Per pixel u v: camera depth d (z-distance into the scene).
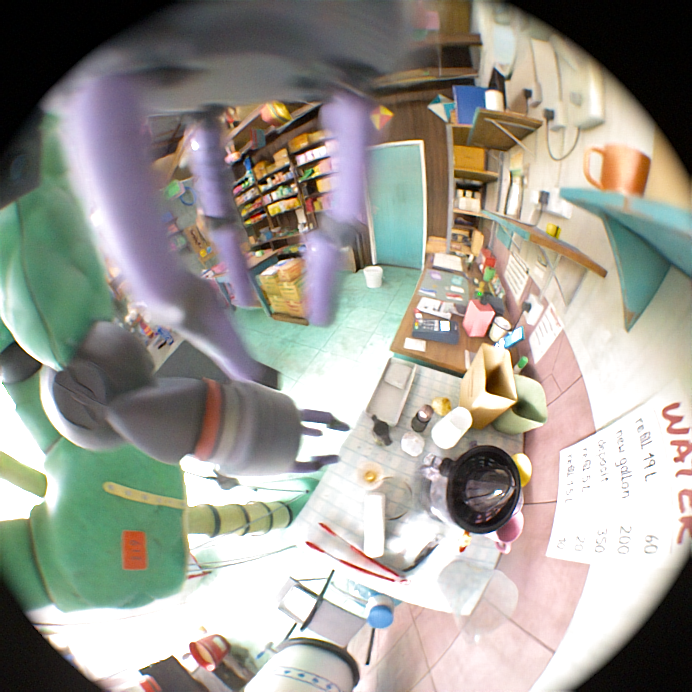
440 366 0.563
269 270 1.795
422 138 0.961
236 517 0.438
